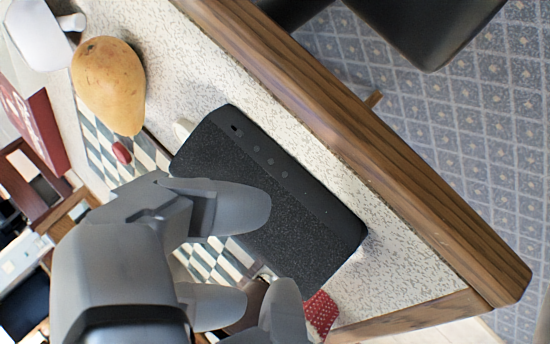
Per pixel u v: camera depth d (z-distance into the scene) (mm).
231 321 261
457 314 360
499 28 1006
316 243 368
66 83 680
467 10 502
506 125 1156
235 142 383
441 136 1340
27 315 5320
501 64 1060
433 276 352
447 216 314
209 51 368
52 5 532
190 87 425
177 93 450
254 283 582
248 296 567
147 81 480
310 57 336
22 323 5271
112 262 156
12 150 1889
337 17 1327
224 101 400
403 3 551
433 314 385
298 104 333
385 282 408
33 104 781
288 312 202
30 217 1733
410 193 316
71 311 143
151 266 161
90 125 702
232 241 587
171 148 548
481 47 1071
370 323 481
